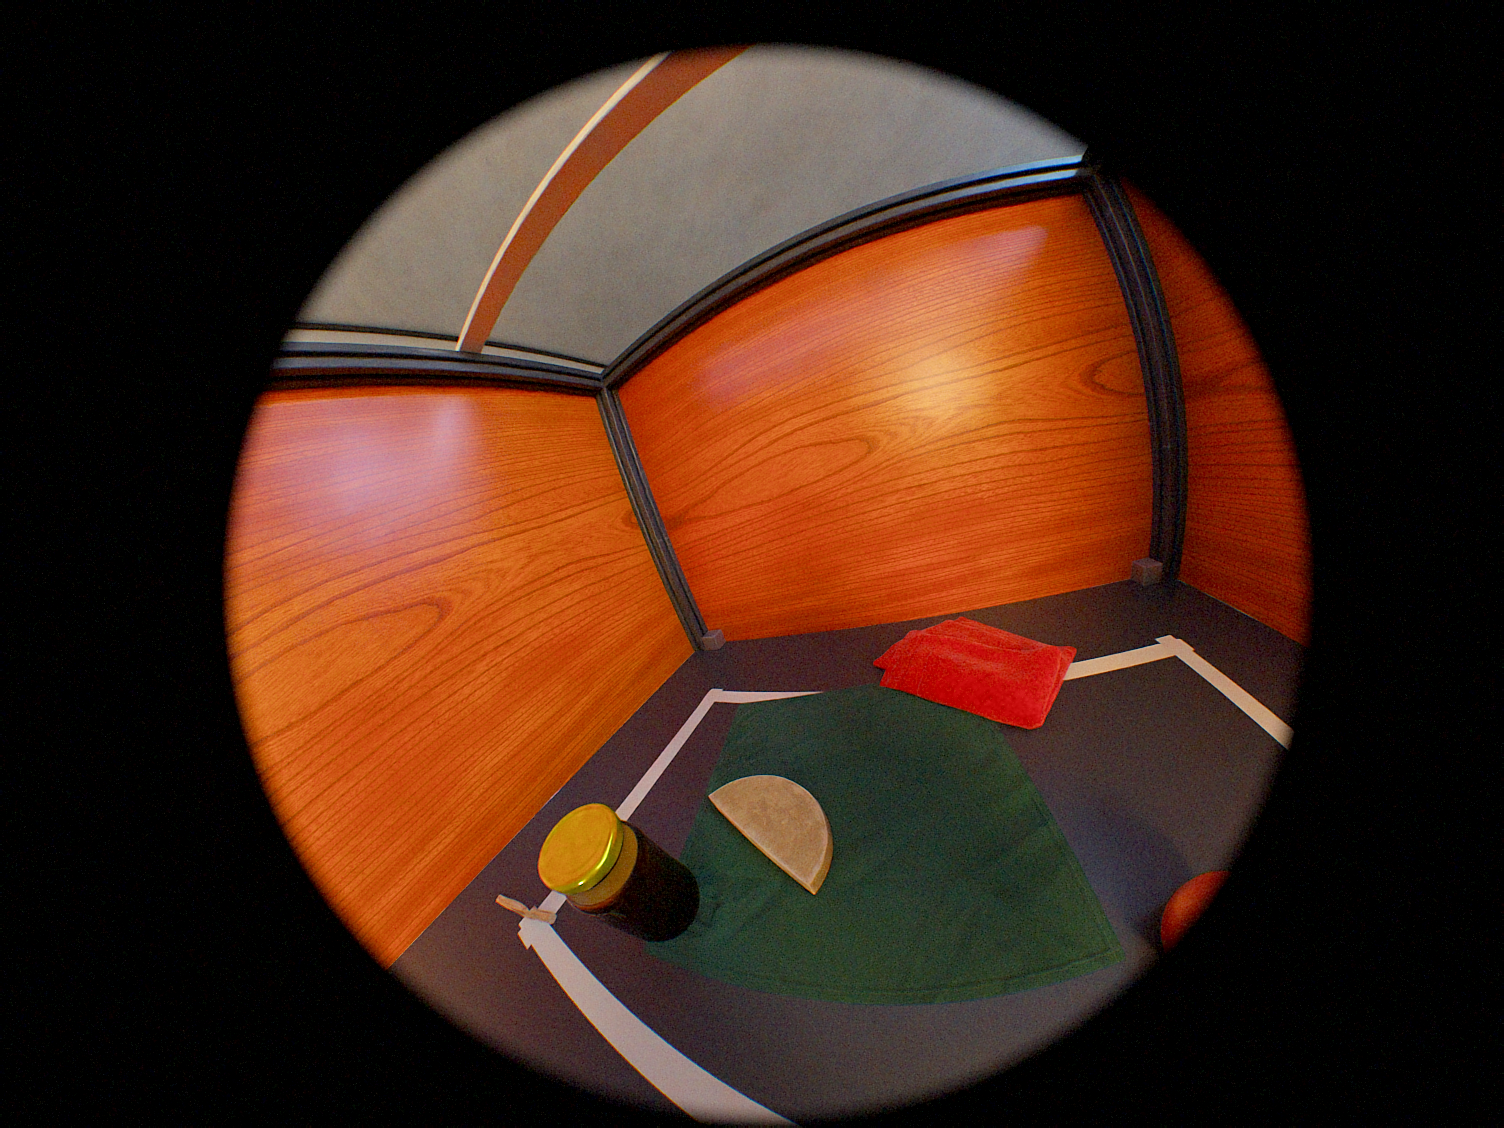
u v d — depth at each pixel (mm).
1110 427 237
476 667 265
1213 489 140
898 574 466
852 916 126
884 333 320
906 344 317
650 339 411
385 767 136
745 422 454
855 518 456
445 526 249
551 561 395
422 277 293
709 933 131
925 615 474
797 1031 63
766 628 614
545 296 648
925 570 445
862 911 127
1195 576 190
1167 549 224
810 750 299
